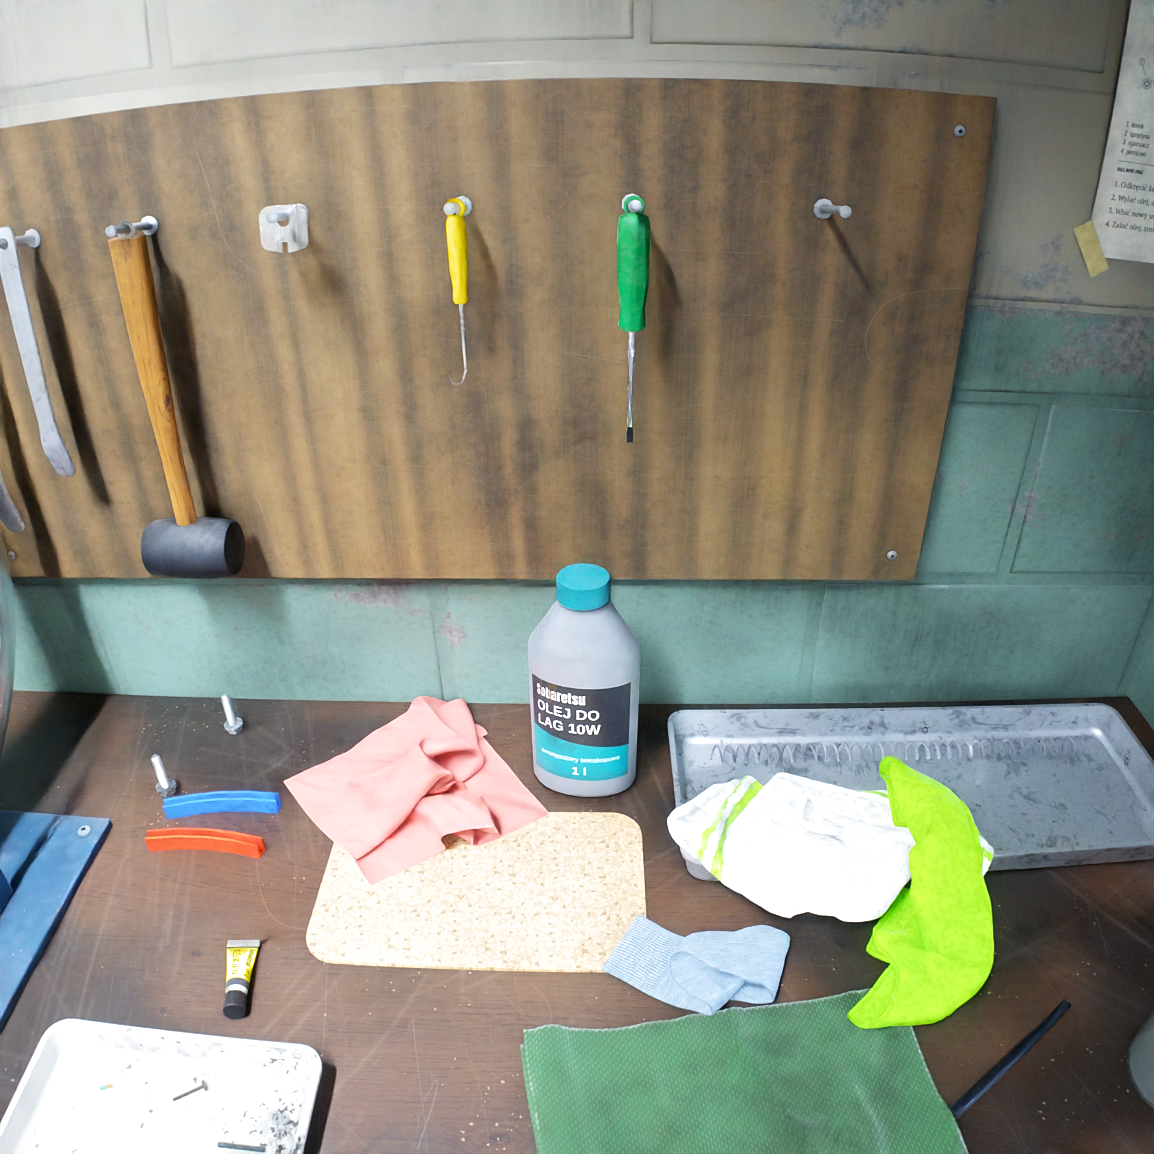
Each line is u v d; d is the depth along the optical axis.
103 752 0.886
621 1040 0.611
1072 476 0.815
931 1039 0.604
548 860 0.766
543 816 0.812
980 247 0.706
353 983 0.657
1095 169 0.665
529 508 0.826
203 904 0.719
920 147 0.650
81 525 0.842
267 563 0.862
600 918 0.711
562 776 0.827
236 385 0.765
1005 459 0.808
